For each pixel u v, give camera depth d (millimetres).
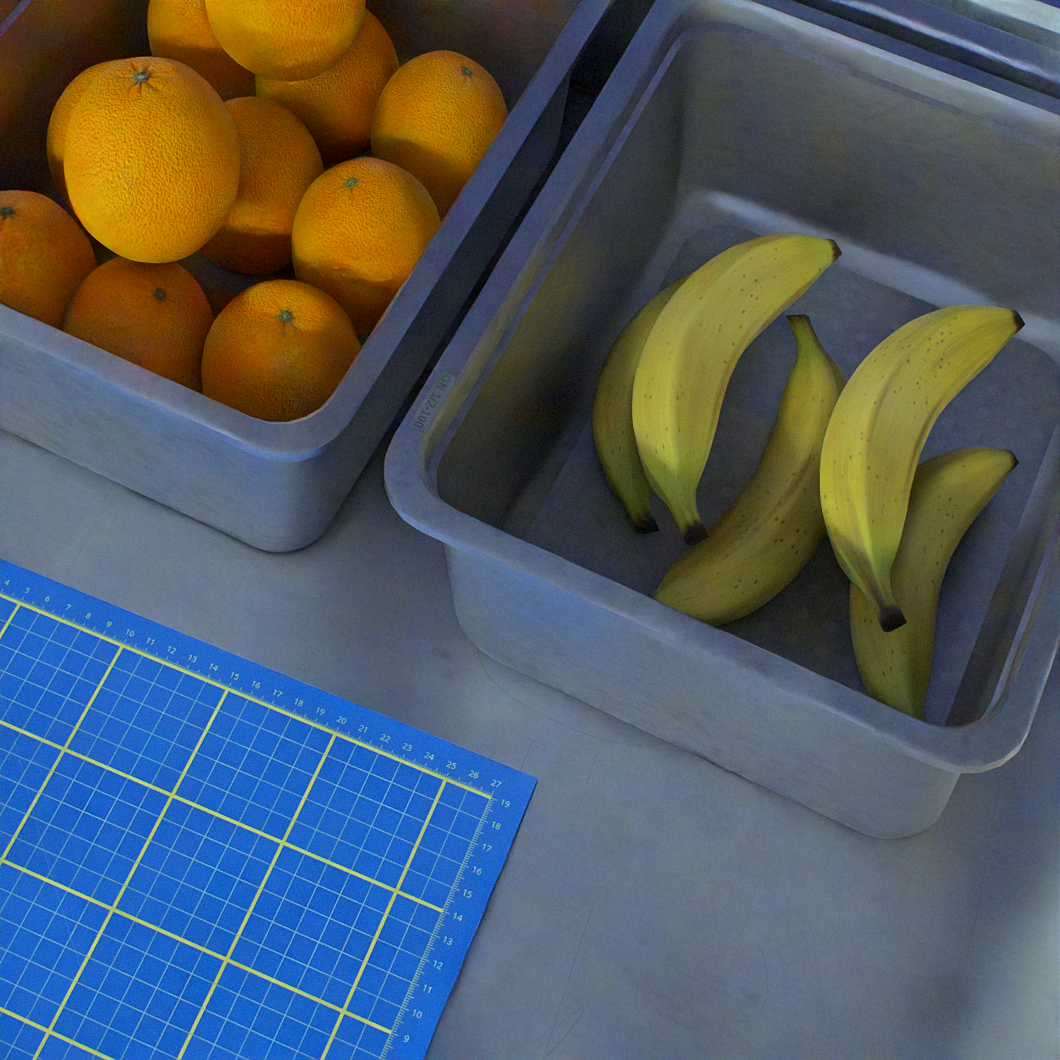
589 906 863
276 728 900
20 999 828
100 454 953
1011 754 791
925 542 928
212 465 914
